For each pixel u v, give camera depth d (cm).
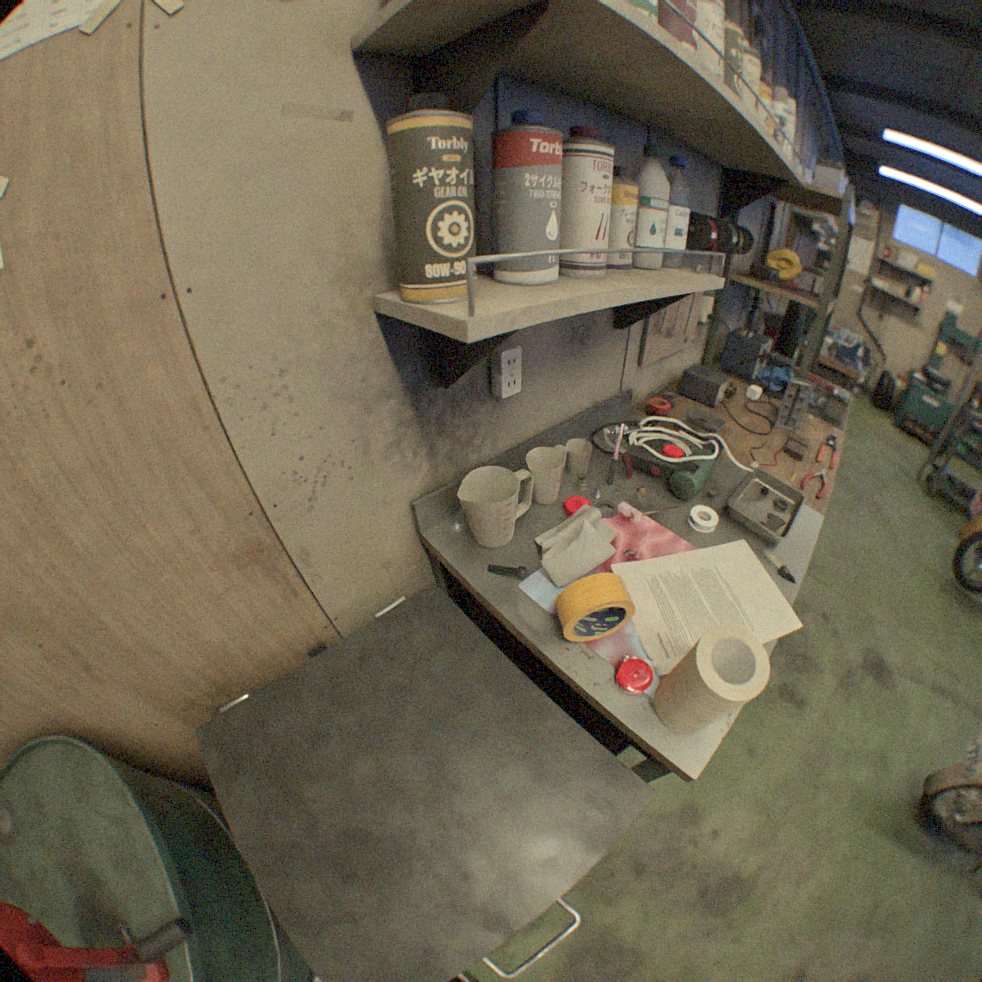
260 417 40.3
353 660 53.6
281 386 40.5
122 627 34.7
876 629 125.4
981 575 106.2
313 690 49.1
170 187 20.5
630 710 43.9
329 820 34.6
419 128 24.7
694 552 64.2
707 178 77.3
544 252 33.3
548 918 64.5
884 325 290.1
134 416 28.7
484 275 49.7
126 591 34.1
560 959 53.6
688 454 86.9
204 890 21.0
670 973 44.9
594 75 32.4
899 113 91.8
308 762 40.4
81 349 21.4
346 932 23.0
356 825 34.6
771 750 97.1
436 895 28.5
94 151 12.7
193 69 14.2
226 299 30.9
